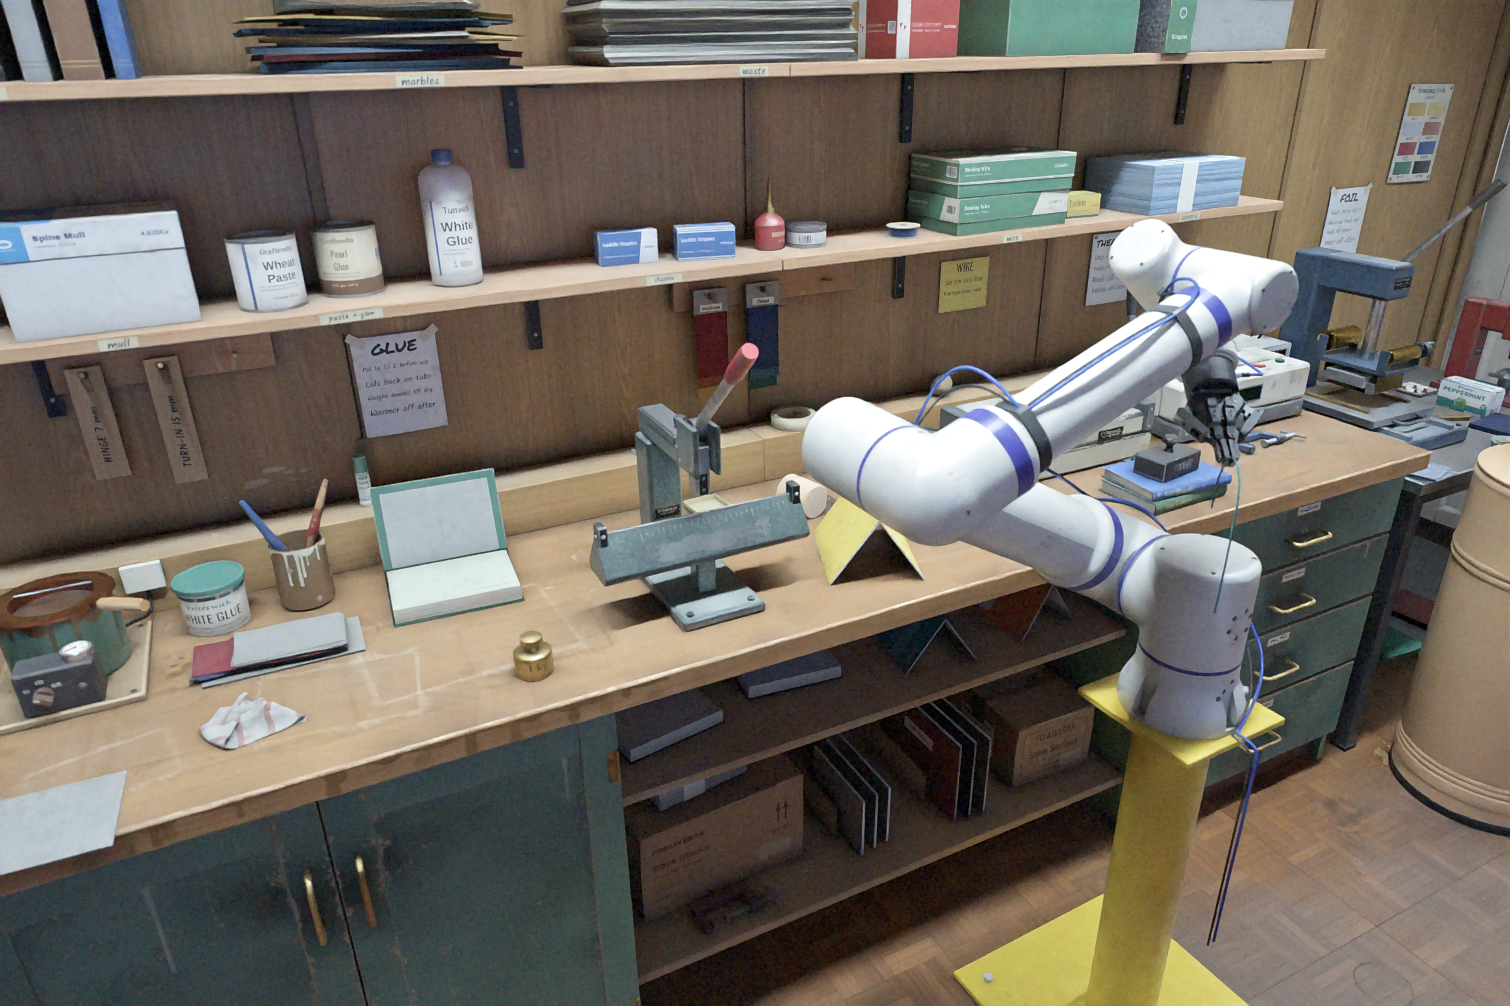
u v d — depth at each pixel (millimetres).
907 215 2250
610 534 1599
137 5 1505
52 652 1453
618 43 1627
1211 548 1587
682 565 1635
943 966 2105
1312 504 2197
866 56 1951
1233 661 1573
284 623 1633
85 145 1538
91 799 1284
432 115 1740
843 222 2183
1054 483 2155
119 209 1496
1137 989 1880
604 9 1565
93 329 1459
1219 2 2112
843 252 1944
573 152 1871
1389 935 2162
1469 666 2354
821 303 2233
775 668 2112
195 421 1747
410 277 1787
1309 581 2309
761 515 1703
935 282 2352
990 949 2143
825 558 1836
